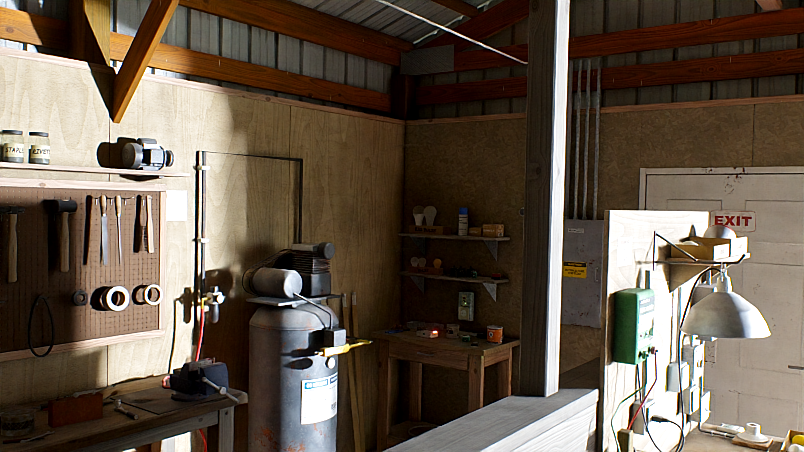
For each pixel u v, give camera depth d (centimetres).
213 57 411.1
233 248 408.1
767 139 388.9
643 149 429.9
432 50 536.8
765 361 390.4
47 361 323.1
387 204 524.0
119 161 348.3
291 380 379.8
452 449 156.2
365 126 500.1
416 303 534.0
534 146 202.1
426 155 526.7
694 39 422.8
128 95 338.2
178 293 378.9
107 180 343.5
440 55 532.4
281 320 381.3
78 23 335.6
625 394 226.5
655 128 425.4
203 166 382.9
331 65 498.5
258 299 389.8
